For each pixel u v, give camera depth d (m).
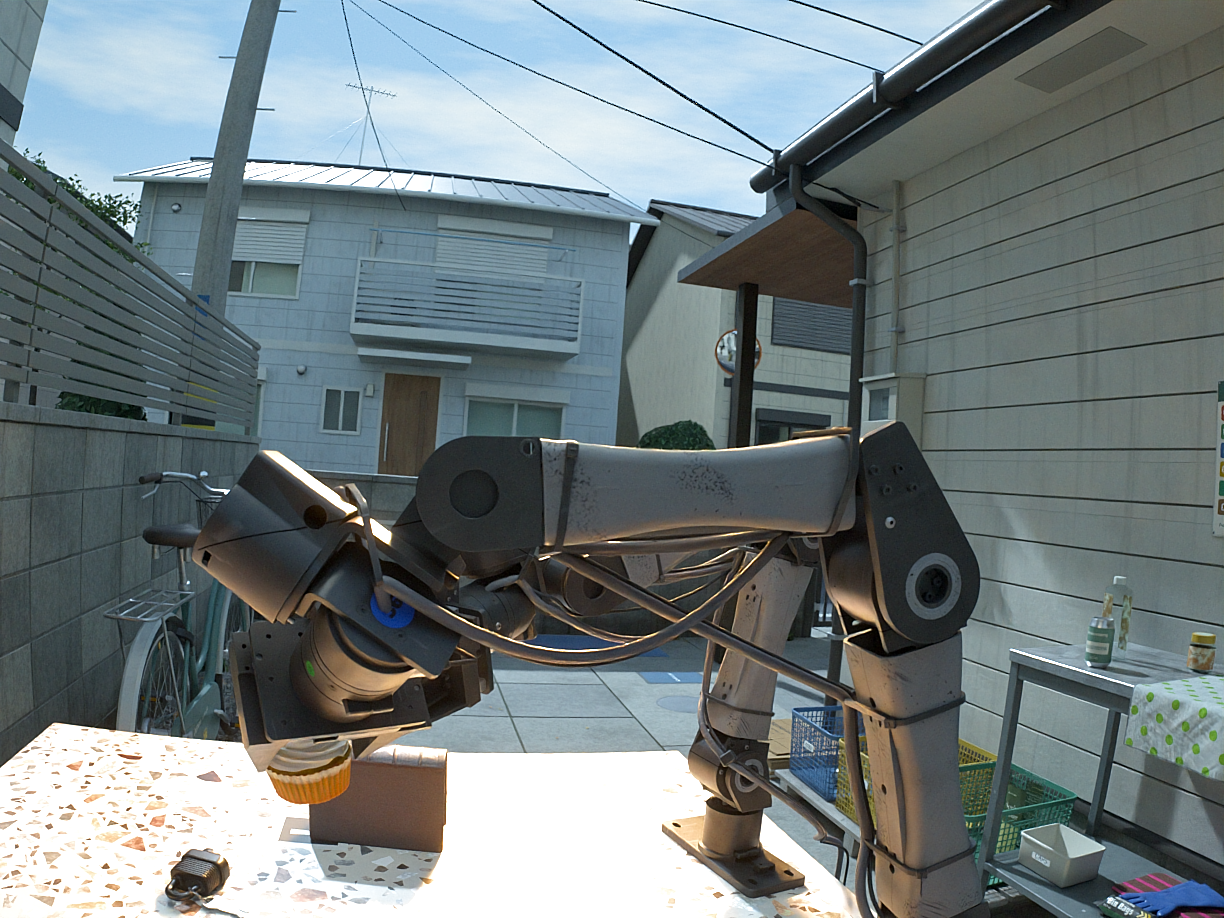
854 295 3.583
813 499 0.428
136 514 2.819
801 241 4.160
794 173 3.490
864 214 3.669
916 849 0.450
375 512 5.464
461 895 0.727
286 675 0.449
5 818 0.681
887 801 0.471
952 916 0.456
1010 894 1.928
